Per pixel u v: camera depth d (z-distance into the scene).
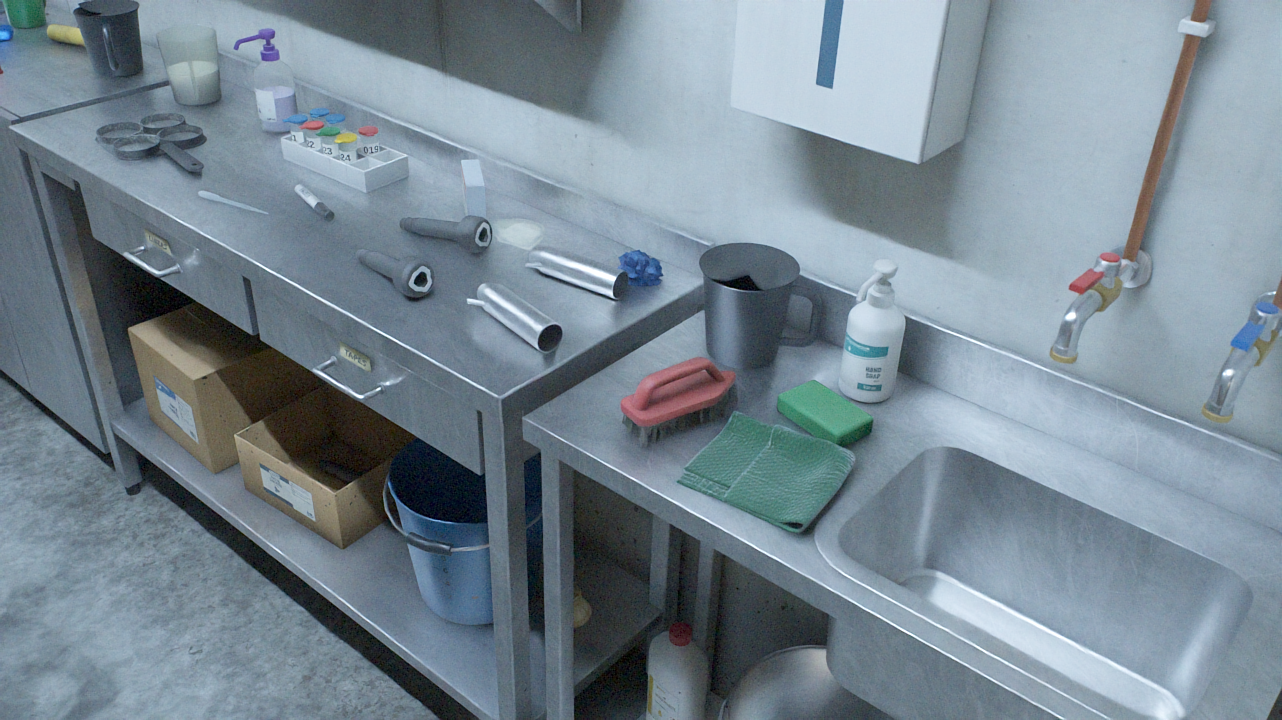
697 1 1.542
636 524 2.109
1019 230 1.365
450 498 2.131
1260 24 1.110
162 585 2.388
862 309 1.438
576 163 1.827
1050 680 1.087
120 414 2.519
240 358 2.299
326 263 1.724
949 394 1.505
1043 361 1.414
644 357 1.561
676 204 1.718
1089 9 1.210
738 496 1.300
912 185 1.437
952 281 1.455
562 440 1.395
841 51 1.293
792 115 1.372
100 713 2.102
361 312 1.603
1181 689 1.316
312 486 2.139
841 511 1.292
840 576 1.203
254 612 2.330
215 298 1.901
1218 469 1.303
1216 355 1.269
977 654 1.115
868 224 1.504
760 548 1.237
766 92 1.384
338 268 1.712
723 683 2.129
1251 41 1.121
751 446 1.389
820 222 1.555
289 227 1.825
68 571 2.415
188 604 2.344
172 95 2.324
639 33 1.632
